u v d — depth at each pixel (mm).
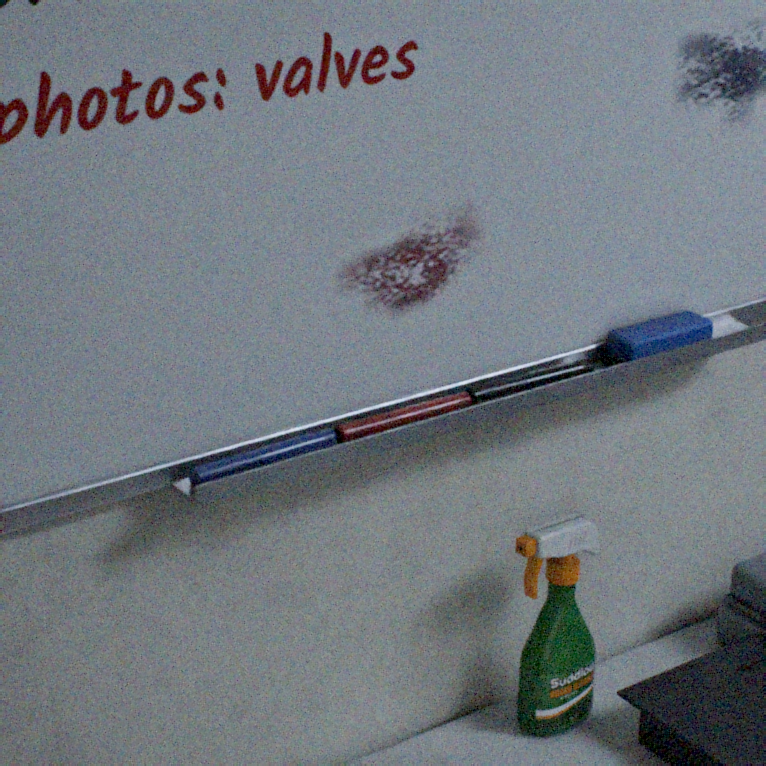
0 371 1370
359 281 1543
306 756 1714
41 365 1389
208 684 1612
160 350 1448
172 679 1586
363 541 1663
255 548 1590
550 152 1620
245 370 1504
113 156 1364
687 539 1937
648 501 1879
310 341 1534
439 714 1803
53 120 1325
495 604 1796
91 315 1400
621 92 1646
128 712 1570
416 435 1575
